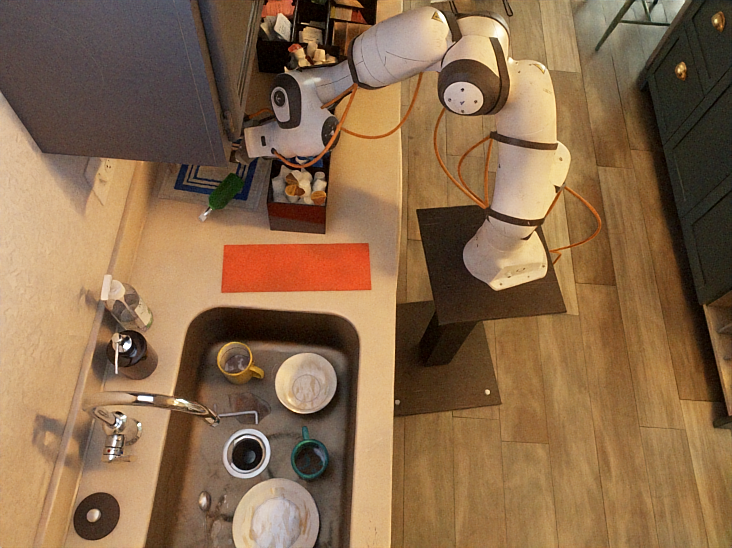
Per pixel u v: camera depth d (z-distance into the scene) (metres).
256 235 1.437
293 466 1.297
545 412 2.224
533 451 2.156
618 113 2.929
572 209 2.649
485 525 2.031
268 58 1.625
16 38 0.747
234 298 1.359
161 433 1.214
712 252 2.312
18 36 0.744
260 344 1.516
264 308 1.358
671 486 2.137
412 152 2.727
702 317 2.453
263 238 1.435
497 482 2.098
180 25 0.716
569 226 2.607
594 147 2.820
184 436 1.363
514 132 1.079
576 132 2.853
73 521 1.124
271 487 1.353
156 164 1.502
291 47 1.548
